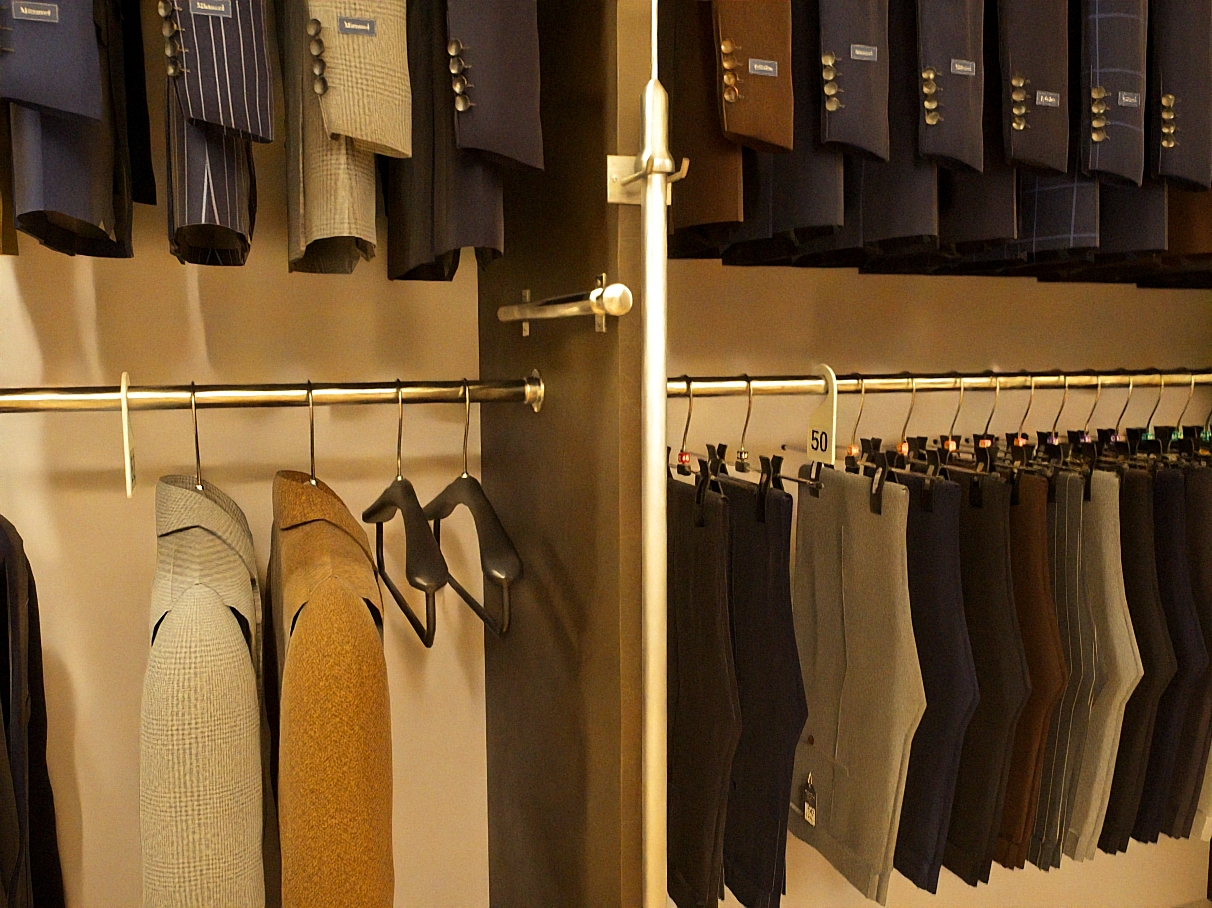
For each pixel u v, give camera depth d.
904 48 1.079
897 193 1.093
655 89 0.868
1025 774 1.325
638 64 0.909
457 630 1.484
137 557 1.333
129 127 1.205
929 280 1.691
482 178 0.905
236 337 1.347
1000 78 1.108
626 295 0.881
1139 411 1.866
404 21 0.849
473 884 1.530
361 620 0.889
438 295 1.429
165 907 0.856
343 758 0.877
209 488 1.134
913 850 1.332
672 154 1.065
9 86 0.765
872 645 1.281
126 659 1.341
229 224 0.862
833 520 1.356
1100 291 1.810
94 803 1.345
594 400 0.996
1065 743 1.338
